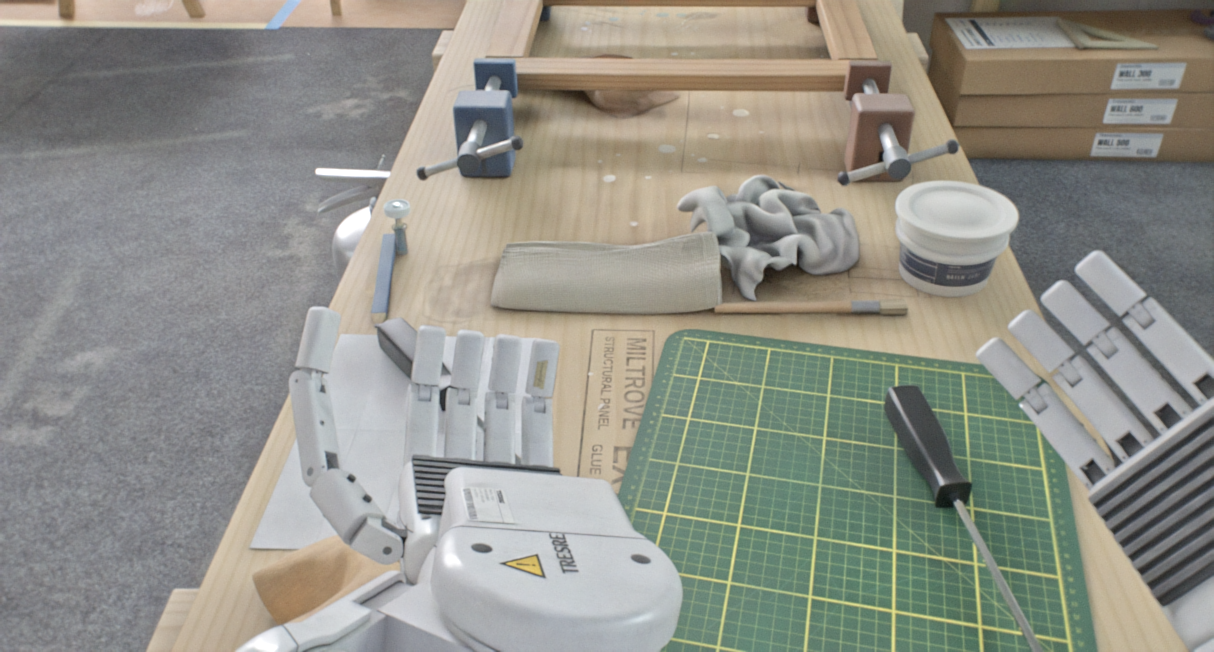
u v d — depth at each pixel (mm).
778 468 761
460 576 330
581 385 844
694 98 1286
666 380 843
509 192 1102
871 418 804
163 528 1755
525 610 318
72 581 1667
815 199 1082
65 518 1776
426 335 545
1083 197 2604
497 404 559
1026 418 802
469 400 555
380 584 352
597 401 828
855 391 830
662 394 829
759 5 1424
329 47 3456
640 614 328
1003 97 2672
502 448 543
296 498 746
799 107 1261
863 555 695
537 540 360
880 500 735
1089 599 669
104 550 1718
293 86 3206
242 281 2348
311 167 2782
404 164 1155
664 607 336
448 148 1185
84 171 2775
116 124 3002
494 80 1168
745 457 770
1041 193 2623
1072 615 655
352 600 339
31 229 2539
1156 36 2710
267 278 2356
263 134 2943
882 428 794
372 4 3778
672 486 747
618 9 1538
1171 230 2475
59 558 1706
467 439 541
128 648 1564
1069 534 708
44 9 3759
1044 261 2375
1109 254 2395
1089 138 2724
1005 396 823
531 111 1262
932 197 950
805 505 731
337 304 940
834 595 669
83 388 2052
